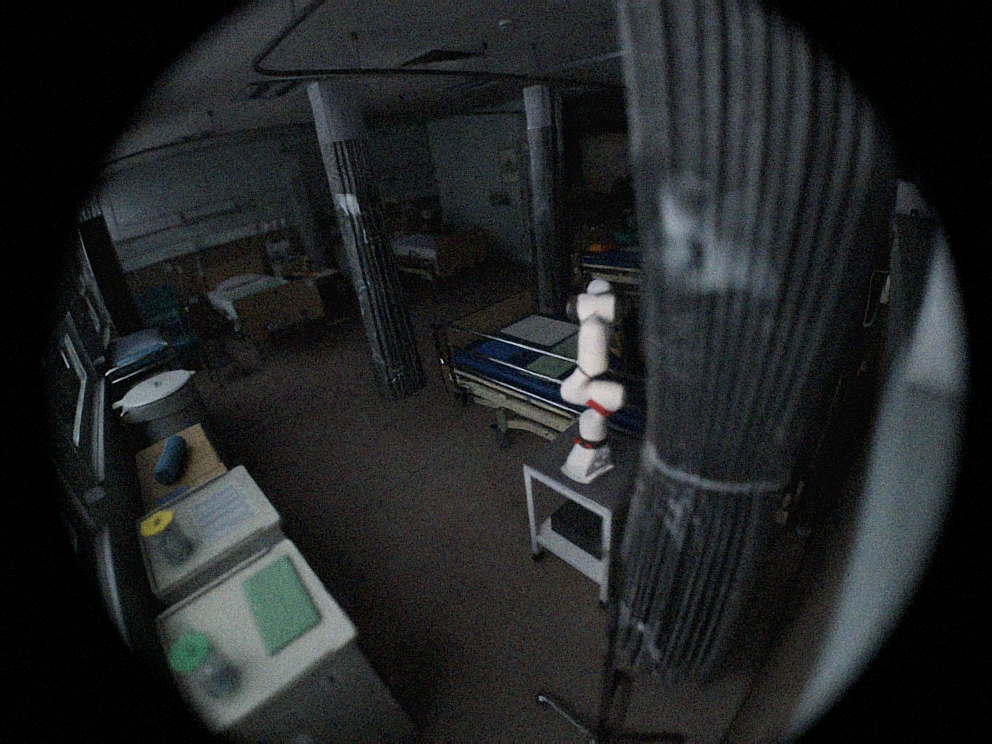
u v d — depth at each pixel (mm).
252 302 4297
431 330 5098
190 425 2331
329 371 4365
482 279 6961
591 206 6921
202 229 5412
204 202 5324
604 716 1130
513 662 1625
